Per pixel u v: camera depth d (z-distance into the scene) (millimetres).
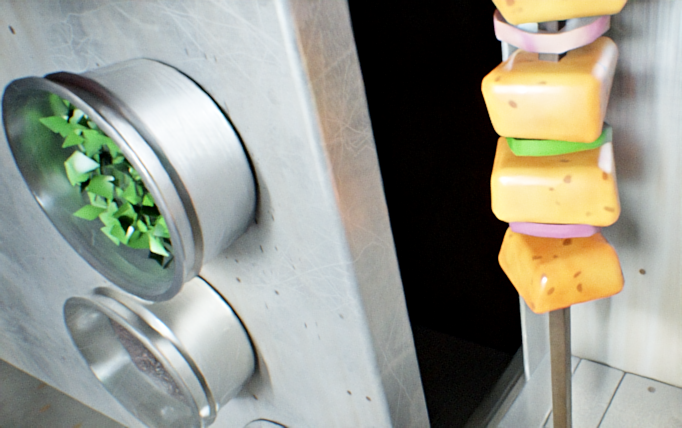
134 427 456
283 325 274
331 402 289
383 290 252
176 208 198
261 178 228
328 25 197
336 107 208
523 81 180
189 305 275
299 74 193
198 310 276
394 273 257
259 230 245
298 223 230
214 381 276
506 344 479
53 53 253
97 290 274
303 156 210
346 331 252
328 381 280
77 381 467
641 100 244
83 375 452
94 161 221
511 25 184
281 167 219
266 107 206
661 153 251
